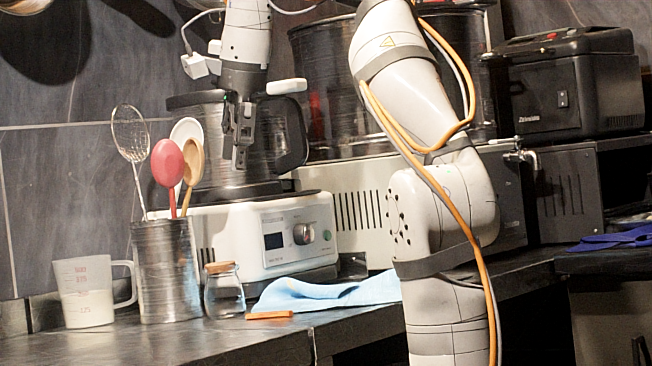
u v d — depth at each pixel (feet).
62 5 7.201
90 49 7.343
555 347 9.830
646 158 9.049
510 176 8.018
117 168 7.432
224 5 8.329
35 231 6.901
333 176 7.765
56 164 7.062
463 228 4.176
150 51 7.738
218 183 7.138
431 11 7.655
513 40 8.774
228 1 6.149
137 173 7.559
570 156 8.287
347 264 7.740
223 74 6.173
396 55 4.621
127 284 7.322
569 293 7.576
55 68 7.118
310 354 5.604
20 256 6.804
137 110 7.008
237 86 6.145
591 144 8.193
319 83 7.836
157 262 6.469
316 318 5.938
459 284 4.235
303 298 6.802
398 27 4.733
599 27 8.558
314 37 7.831
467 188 4.219
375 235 7.614
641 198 9.093
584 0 9.475
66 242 7.070
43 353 5.802
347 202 7.714
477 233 4.240
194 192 7.144
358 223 7.681
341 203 7.741
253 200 6.978
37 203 6.930
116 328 6.503
